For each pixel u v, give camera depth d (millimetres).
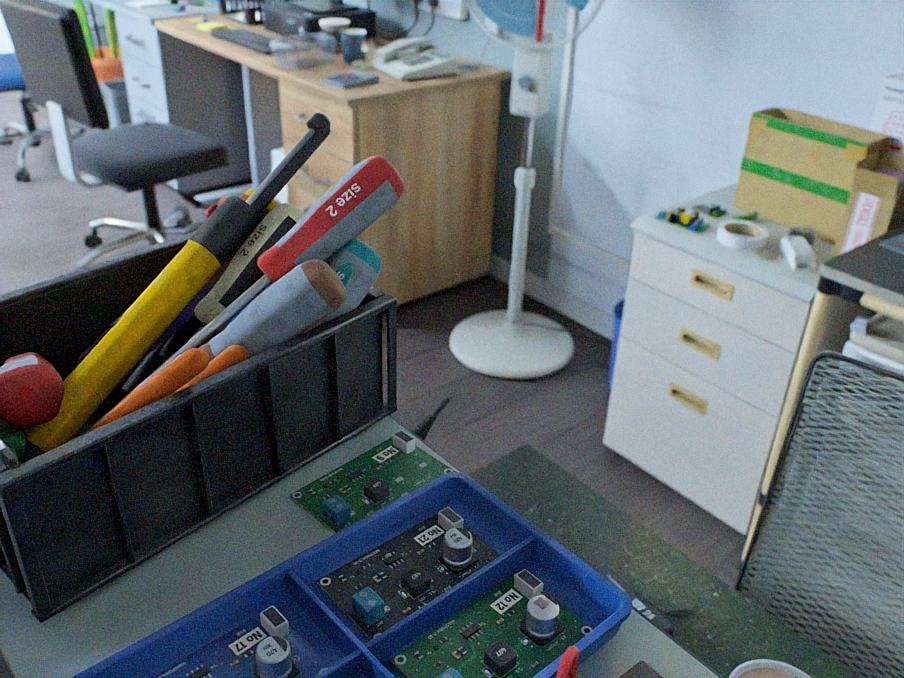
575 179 2672
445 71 2616
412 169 2642
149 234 3052
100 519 442
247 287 564
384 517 483
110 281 581
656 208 2461
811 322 1571
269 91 3557
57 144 2733
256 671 406
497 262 3075
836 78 1949
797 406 917
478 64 2741
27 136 3905
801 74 2010
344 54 2666
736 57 2124
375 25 3055
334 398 545
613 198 2575
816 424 913
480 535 495
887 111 1761
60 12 2418
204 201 3564
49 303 553
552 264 2873
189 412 459
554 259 2858
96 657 420
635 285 1987
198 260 548
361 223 533
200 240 551
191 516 491
